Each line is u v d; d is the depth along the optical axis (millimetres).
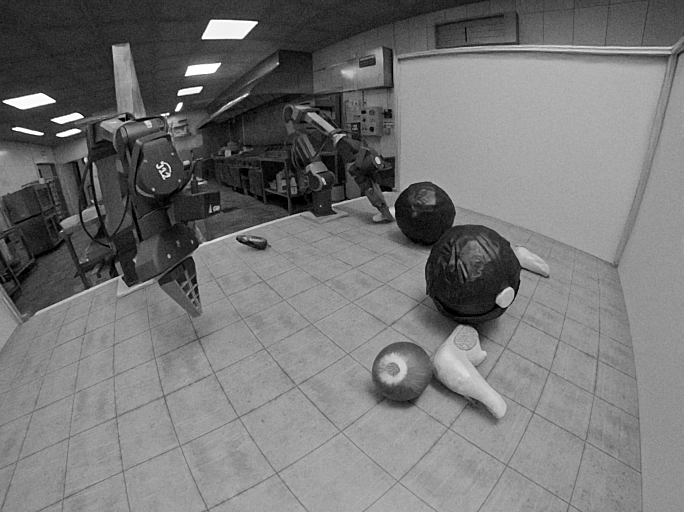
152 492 169
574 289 493
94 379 291
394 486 207
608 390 241
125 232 509
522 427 240
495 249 346
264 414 295
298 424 285
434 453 238
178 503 167
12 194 2364
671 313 205
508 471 194
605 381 256
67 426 203
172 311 481
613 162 499
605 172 534
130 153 247
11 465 129
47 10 704
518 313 445
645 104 353
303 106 836
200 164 7433
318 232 833
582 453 179
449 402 300
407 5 1750
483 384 276
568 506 135
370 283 568
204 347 398
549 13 1066
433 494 191
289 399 319
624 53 332
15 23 651
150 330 423
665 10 530
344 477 221
